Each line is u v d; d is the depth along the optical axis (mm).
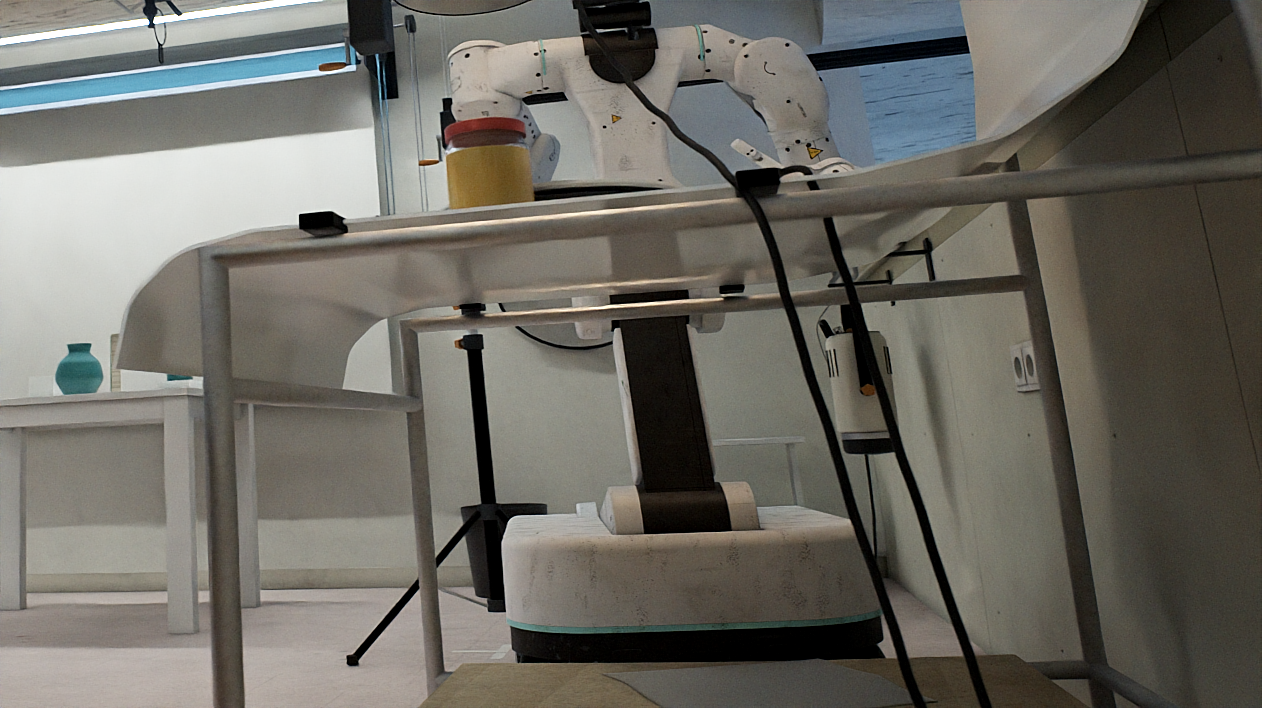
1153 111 1208
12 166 4488
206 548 4092
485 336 3996
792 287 3772
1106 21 993
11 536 3813
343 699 2223
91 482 4258
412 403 1611
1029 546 1898
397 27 4130
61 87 4276
